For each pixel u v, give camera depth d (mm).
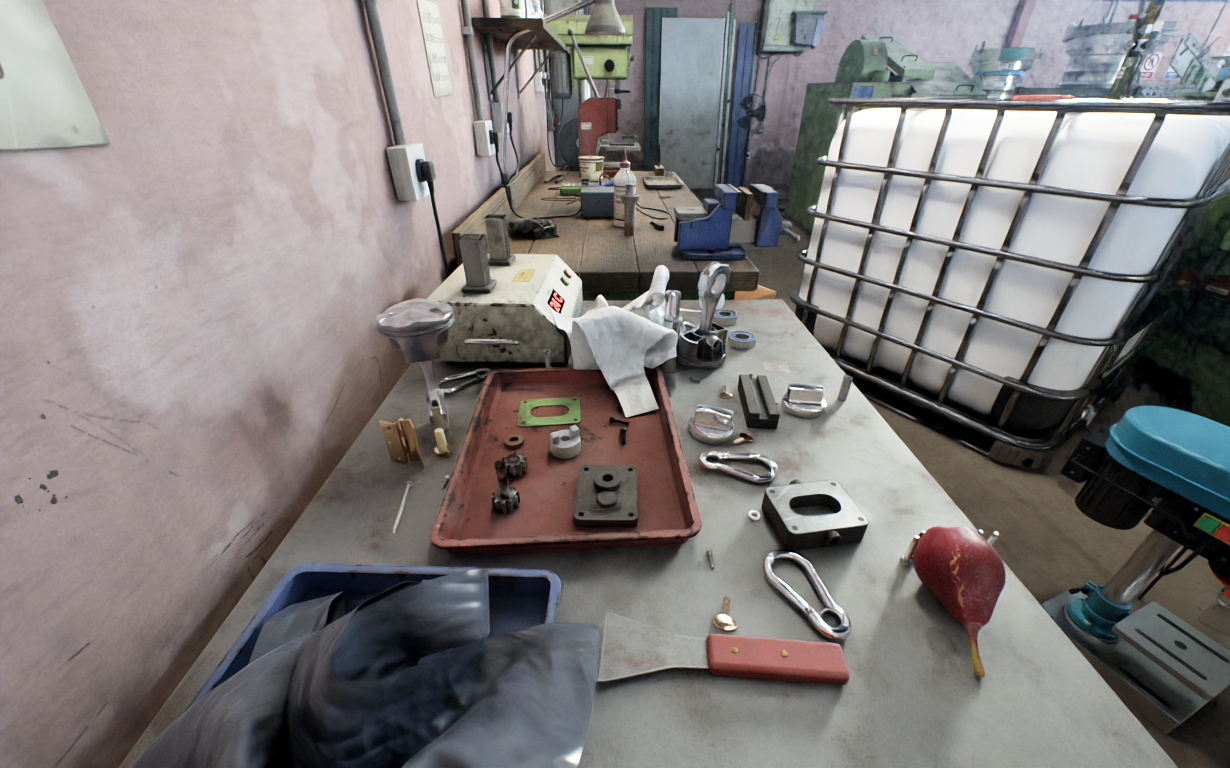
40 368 320
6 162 303
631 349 748
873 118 1914
